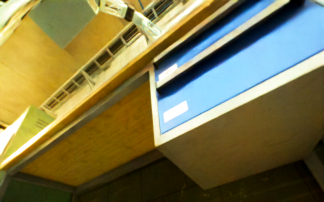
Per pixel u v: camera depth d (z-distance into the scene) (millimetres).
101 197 1289
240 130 383
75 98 2779
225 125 357
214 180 671
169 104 427
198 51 457
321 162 645
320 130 445
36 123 1448
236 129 377
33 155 900
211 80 380
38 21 819
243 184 766
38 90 3112
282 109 340
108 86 658
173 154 432
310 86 295
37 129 1439
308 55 278
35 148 916
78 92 2832
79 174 1260
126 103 745
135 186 1139
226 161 525
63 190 1354
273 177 712
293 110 348
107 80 666
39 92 3149
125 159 1172
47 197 1332
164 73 504
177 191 941
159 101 457
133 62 599
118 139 962
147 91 707
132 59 614
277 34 333
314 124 411
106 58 2285
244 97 312
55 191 1405
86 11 814
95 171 1258
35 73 2838
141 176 1149
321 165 594
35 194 1261
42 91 3141
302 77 274
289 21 330
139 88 688
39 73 2848
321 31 284
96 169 1233
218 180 679
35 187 1276
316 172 593
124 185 1204
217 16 438
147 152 1132
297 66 280
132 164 1163
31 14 793
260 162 578
